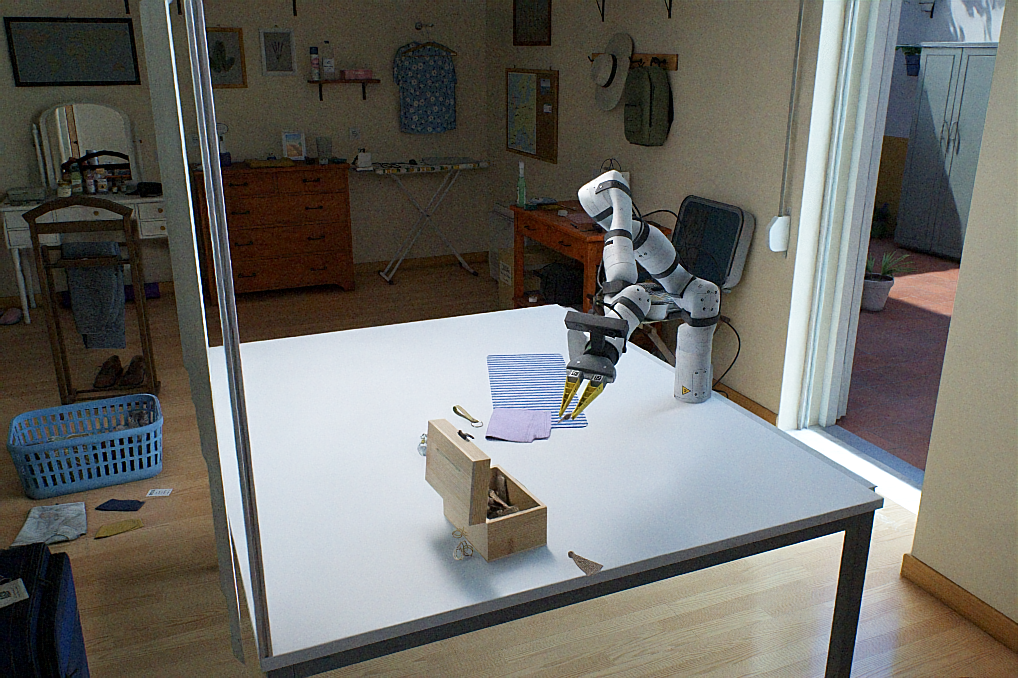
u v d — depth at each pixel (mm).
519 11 5991
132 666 2487
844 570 1897
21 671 1777
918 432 3984
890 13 3513
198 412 1967
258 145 6202
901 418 4134
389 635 1428
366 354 2677
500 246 6327
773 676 2444
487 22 6561
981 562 2625
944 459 2704
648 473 1930
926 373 4701
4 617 1810
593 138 5255
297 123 6262
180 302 2209
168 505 3358
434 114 6511
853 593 1895
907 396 4393
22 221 5361
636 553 1625
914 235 7400
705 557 1680
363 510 1777
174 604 2762
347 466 1963
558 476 1916
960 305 2578
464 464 1546
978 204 2480
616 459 1995
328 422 2193
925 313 5754
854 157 3657
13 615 1814
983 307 2507
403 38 6378
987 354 2514
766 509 1779
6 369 4775
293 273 6097
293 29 6048
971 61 6694
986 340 2512
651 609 2734
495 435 2089
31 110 5595
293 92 6189
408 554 1623
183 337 2484
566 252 4665
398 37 6362
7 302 5858
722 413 2244
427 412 2252
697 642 2583
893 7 3507
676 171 4479
